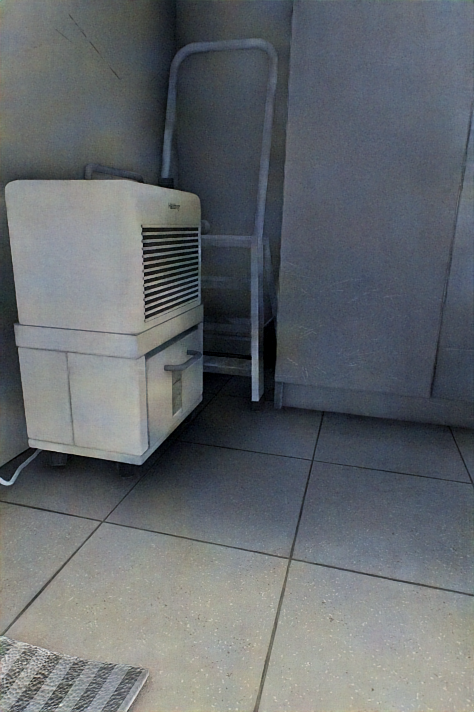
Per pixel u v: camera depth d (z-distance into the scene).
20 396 0.931
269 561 0.667
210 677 0.495
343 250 1.054
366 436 1.072
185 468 0.913
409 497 0.834
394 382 1.103
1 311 0.860
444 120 0.938
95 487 0.841
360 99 0.967
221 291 1.658
